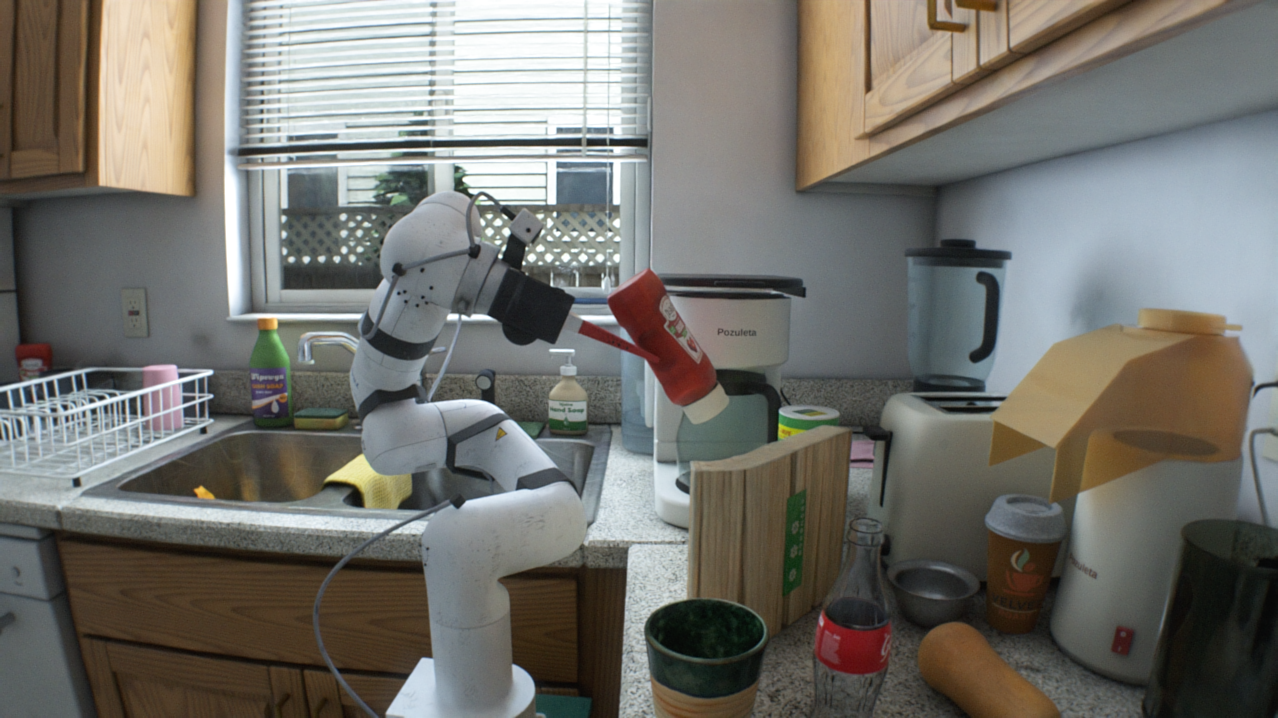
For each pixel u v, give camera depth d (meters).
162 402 1.184
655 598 0.680
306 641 0.878
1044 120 0.687
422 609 0.867
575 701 0.768
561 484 0.700
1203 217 0.632
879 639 0.416
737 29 1.324
